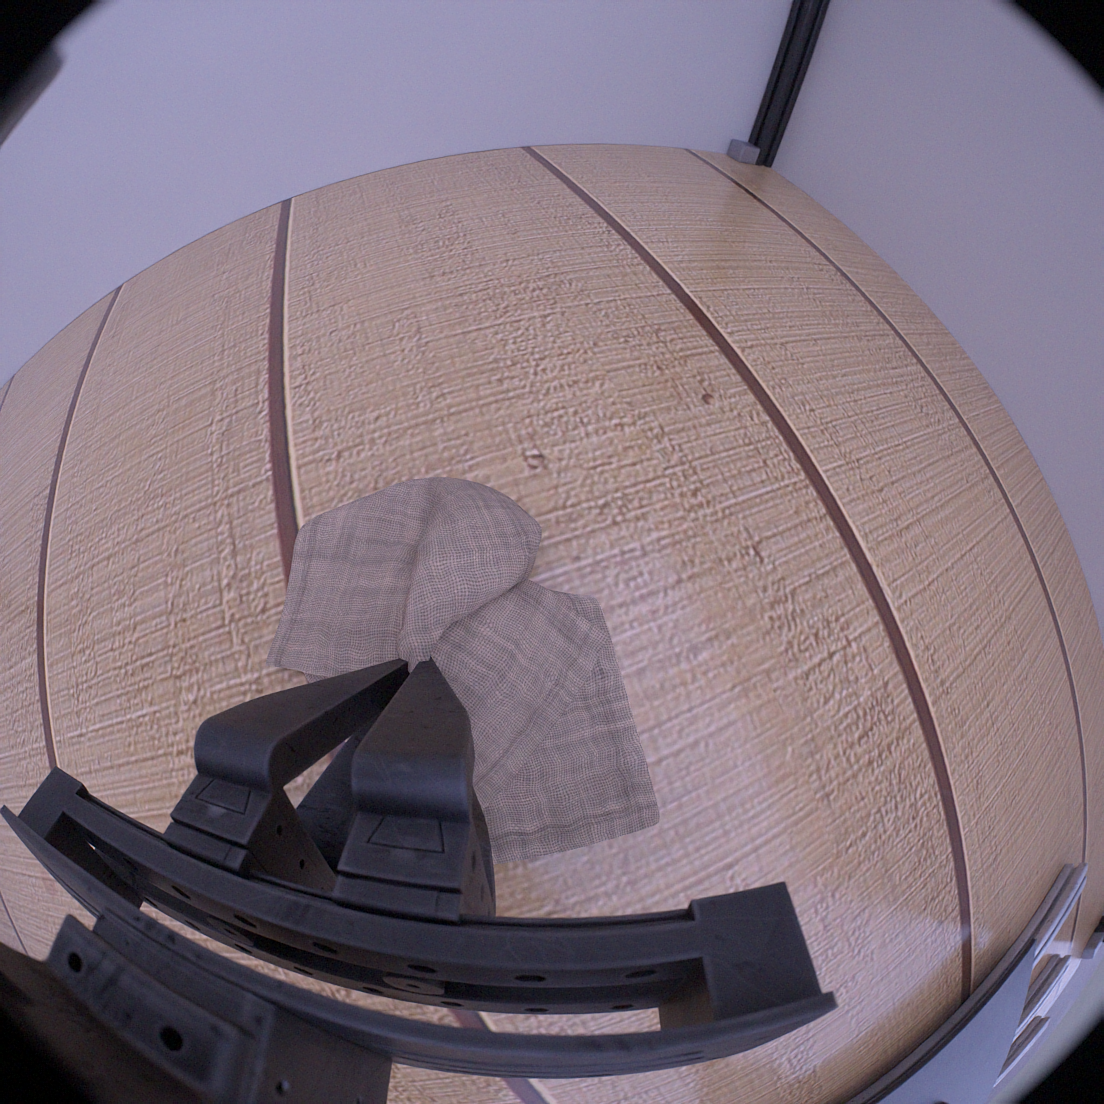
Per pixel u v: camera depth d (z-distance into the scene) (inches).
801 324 10.54
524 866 5.71
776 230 12.83
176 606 6.57
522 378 8.82
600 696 6.69
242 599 6.77
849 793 6.28
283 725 2.92
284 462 7.78
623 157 14.17
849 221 14.21
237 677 6.29
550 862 5.76
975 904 5.04
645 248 11.11
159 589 6.63
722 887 5.67
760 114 13.54
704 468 8.36
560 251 10.69
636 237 11.32
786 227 13.11
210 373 8.55
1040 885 4.79
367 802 2.49
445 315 9.41
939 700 6.96
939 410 10.15
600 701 6.66
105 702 5.65
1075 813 5.55
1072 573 8.74
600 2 7.59
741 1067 4.00
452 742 2.90
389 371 8.70
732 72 11.28
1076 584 8.60
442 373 8.75
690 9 7.87
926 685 7.07
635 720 6.63
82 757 5.09
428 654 5.16
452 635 5.66
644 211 12.10
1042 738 6.60
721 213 12.74
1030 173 4.47
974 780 6.29
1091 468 7.69
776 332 10.22
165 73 3.83
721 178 14.38
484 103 11.49
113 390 8.33
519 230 11.02
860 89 8.60
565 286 10.07
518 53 9.58
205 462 7.67
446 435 8.20
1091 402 6.88
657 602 7.34
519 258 10.44
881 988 4.50
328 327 9.16
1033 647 7.57
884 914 5.29
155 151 6.61
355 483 7.71
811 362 9.95
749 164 15.96
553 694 6.42
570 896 5.56
